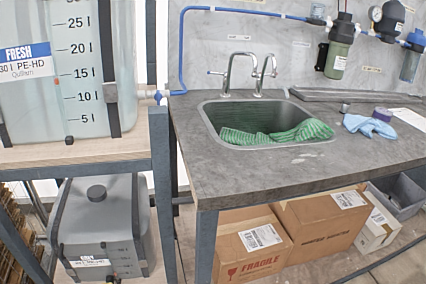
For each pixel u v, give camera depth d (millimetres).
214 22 736
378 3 818
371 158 509
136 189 797
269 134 816
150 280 756
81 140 462
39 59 356
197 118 634
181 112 663
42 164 401
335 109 779
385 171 495
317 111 745
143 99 614
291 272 962
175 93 630
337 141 572
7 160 380
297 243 889
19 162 384
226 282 866
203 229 443
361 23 852
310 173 449
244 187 406
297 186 423
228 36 771
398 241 1076
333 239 952
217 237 880
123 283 732
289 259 948
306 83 941
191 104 719
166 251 610
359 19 841
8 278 711
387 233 961
